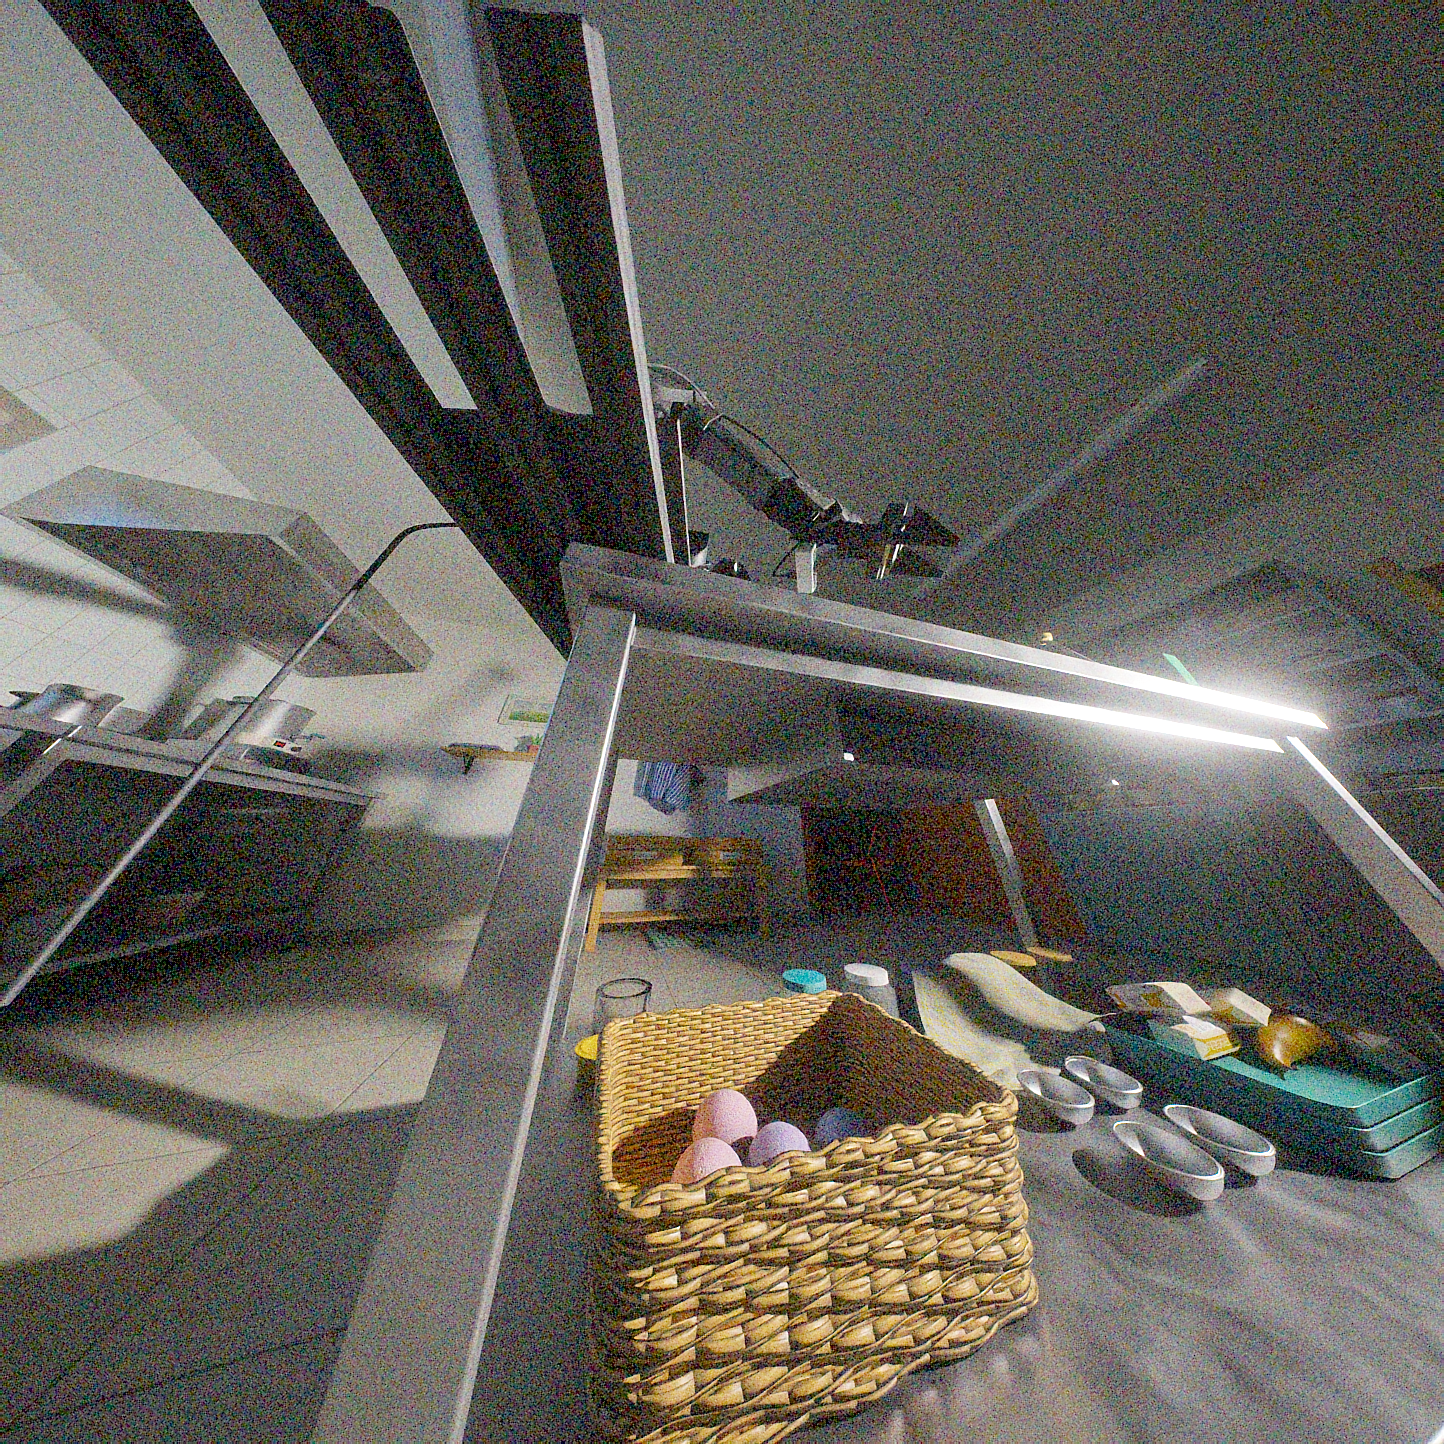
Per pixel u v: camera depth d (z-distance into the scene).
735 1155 0.281
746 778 0.745
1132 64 0.700
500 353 0.168
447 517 1.696
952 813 2.488
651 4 0.655
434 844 1.846
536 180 0.124
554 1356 0.201
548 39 0.104
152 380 1.201
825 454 1.404
